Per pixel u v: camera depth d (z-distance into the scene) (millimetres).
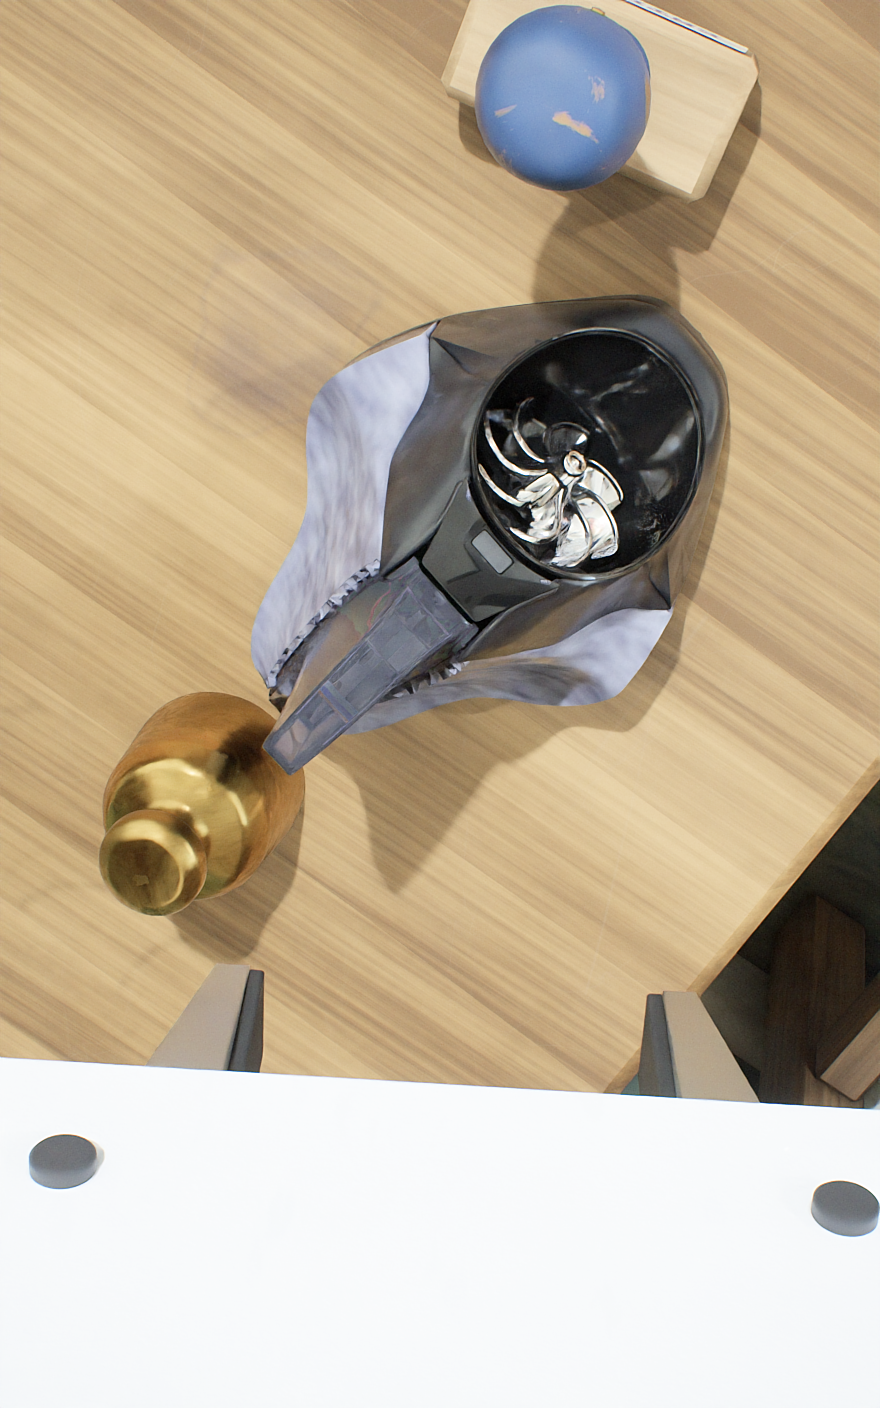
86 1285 162
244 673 475
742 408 427
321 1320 160
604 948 483
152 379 452
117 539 469
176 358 449
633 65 336
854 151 403
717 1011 1217
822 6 394
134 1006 517
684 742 459
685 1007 246
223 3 418
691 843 468
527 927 485
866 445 425
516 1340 159
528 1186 177
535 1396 153
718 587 443
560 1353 158
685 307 422
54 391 458
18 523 472
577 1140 184
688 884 472
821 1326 162
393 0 410
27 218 444
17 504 470
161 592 471
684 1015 244
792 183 408
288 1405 151
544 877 479
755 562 440
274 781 464
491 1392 154
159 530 466
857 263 411
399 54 414
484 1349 158
